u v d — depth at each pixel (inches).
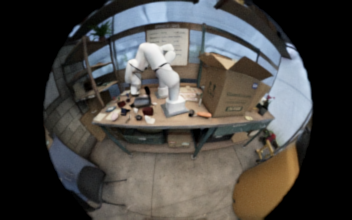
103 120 18.87
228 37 23.31
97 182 12.04
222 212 14.12
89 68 14.55
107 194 16.78
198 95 33.68
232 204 16.27
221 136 38.02
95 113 31.67
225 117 21.48
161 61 11.38
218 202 19.62
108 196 16.07
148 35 23.73
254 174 18.22
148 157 42.01
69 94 17.40
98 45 15.71
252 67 9.28
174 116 21.55
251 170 23.38
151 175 33.21
